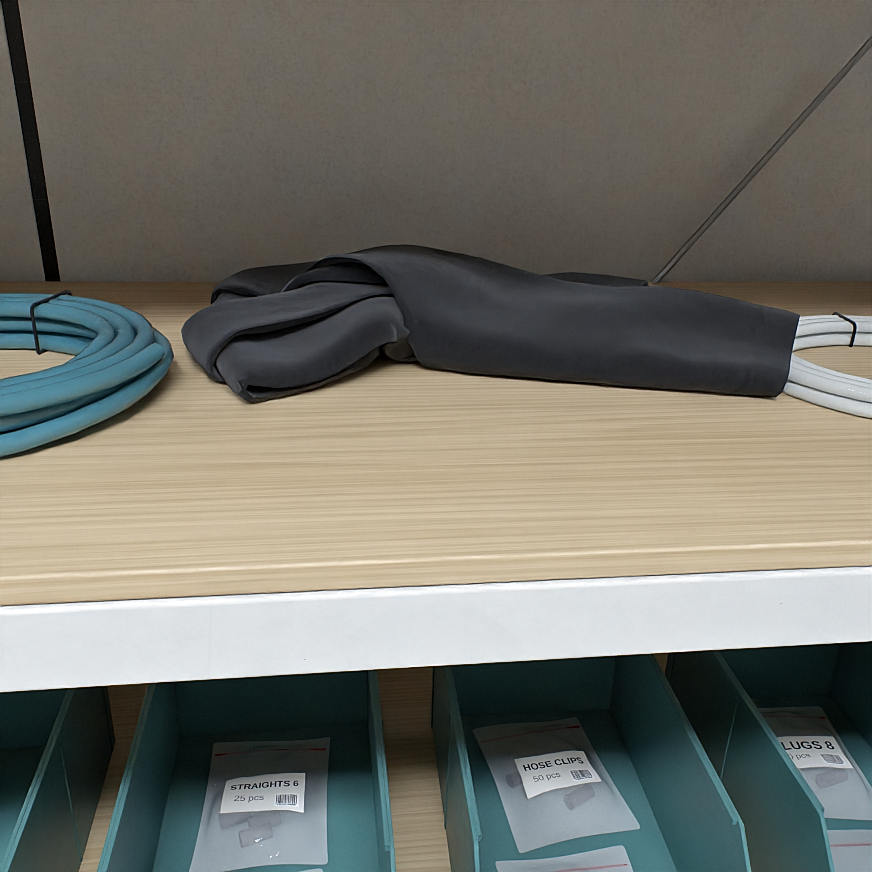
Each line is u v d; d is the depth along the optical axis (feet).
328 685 2.439
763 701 2.654
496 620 1.067
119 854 1.732
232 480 1.206
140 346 1.457
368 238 2.364
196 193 2.261
